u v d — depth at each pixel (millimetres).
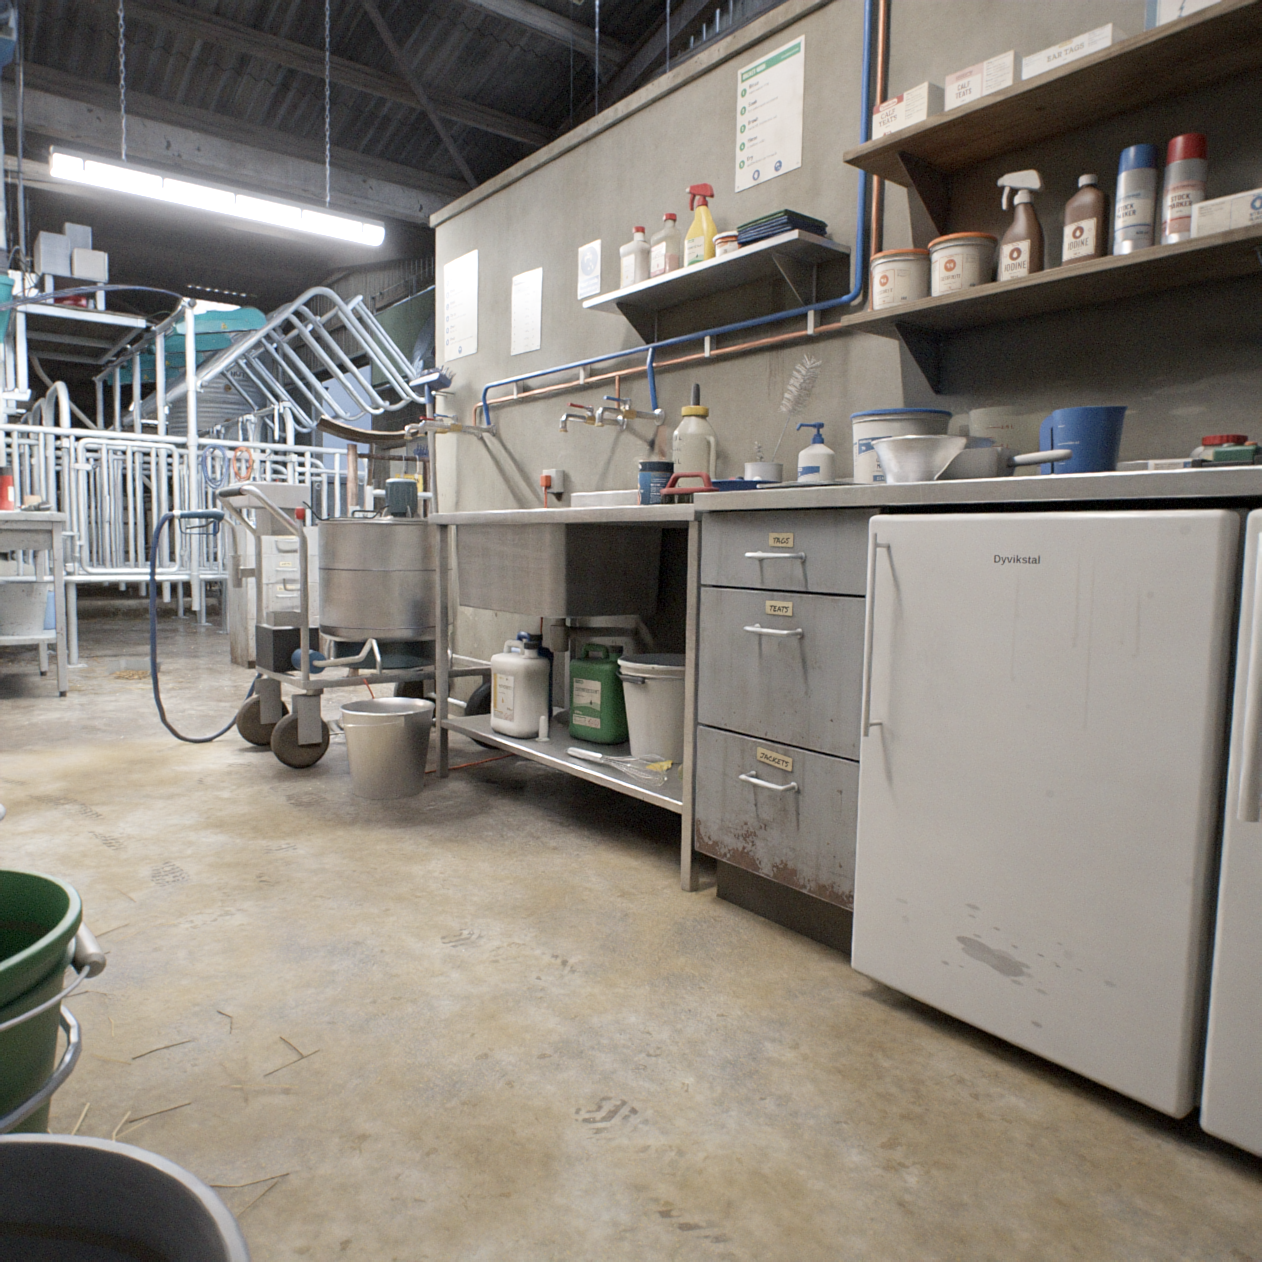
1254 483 1140
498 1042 1464
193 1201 351
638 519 2169
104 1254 373
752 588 2061
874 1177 1161
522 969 1717
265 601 5606
